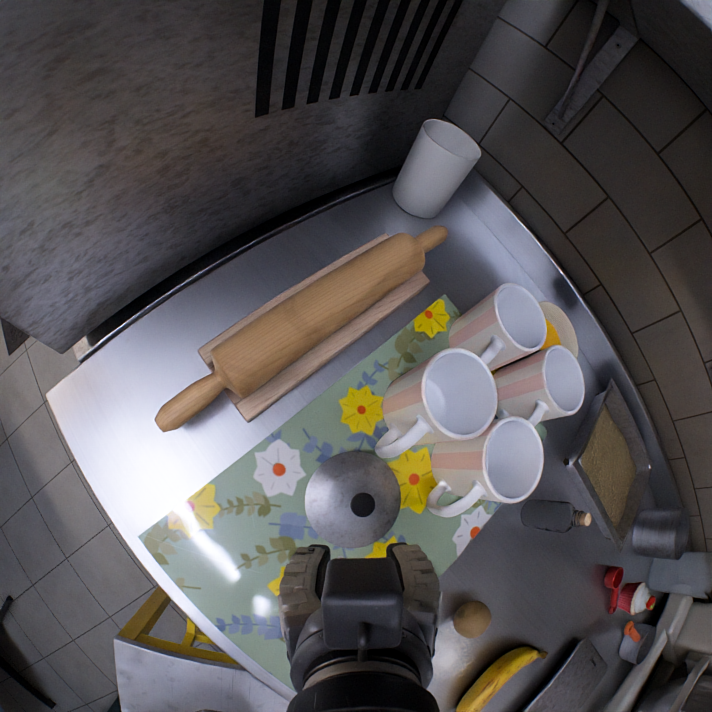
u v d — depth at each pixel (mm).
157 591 501
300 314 286
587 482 335
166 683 279
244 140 247
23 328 205
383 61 243
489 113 354
